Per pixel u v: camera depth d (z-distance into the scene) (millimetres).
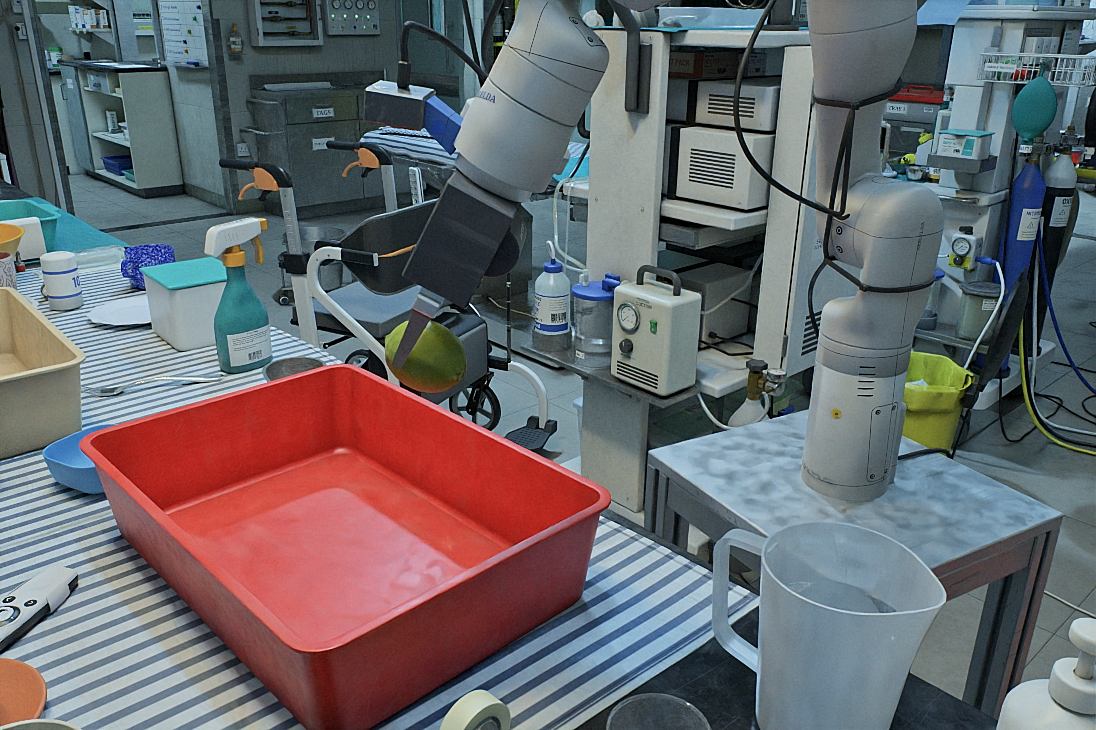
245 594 656
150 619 799
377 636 639
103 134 7176
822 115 832
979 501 940
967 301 2784
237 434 1007
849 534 876
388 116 612
